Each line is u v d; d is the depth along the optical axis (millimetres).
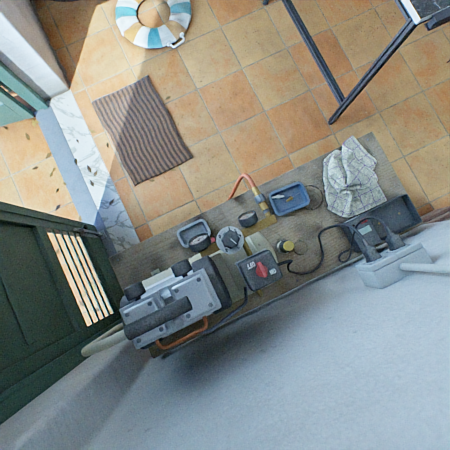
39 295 984
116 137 1791
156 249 993
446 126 1801
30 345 843
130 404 693
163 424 515
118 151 1781
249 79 1835
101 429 611
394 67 1839
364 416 310
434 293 511
